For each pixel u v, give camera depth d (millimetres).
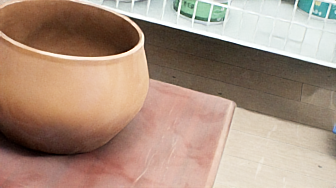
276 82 1302
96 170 508
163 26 1433
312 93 1289
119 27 555
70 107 479
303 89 1297
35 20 563
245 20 1138
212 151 557
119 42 565
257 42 1069
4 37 483
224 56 1360
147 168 521
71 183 490
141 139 554
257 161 1058
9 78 480
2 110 488
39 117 481
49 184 484
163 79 1233
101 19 562
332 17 1199
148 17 1073
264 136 1125
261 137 1121
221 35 1063
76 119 483
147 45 1341
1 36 484
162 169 524
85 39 579
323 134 1165
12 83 479
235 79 1283
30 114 481
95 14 561
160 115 591
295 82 1317
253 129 1138
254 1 1222
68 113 480
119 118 501
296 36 1118
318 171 1065
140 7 1107
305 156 1095
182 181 515
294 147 1113
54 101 477
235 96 1226
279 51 1054
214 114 609
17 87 478
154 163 529
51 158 511
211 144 566
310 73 1363
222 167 1028
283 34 1115
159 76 1240
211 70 1297
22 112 482
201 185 515
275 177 1030
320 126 1187
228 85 1257
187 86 1226
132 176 509
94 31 572
